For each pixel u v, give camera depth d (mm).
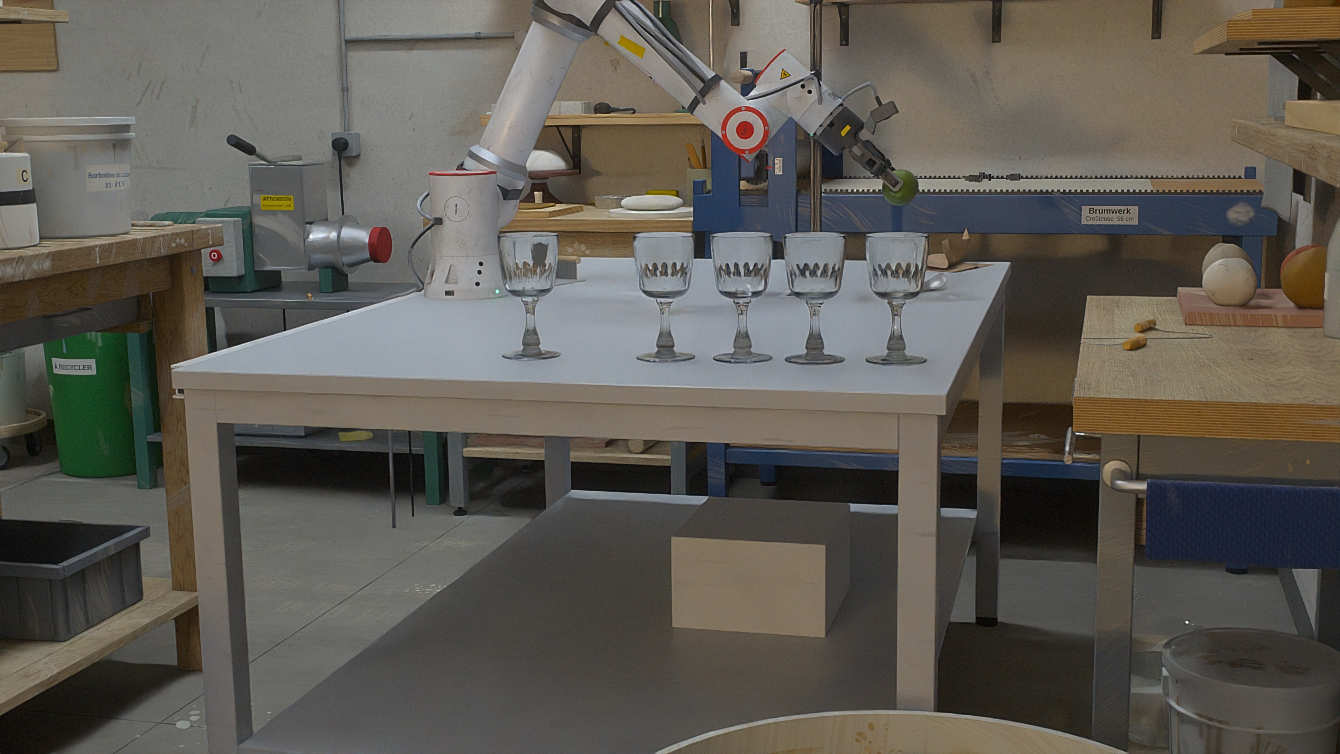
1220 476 1767
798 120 2784
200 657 3098
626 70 4487
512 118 2847
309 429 4496
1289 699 1853
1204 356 2002
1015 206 3616
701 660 2447
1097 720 1839
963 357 2078
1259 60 4064
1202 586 3545
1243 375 1867
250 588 3628
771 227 3751
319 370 2047
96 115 4936
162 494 4508
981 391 3220
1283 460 1747
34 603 2791
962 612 3392
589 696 2307
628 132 4515
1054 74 4196
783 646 2504
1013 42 4209
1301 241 3387
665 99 4472
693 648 2501
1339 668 1917
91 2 4876
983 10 4215
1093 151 4204
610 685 2349
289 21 4721
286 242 4472
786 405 1874
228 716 2144
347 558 3854
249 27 4757
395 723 2217
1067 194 3596
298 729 2201
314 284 4694
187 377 2062
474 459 4299
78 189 2770
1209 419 1723
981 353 3207
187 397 2078
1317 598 2550
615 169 4543
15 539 3078
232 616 2127
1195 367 1924
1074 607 3414
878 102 2759
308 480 4649
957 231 3658
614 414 1939
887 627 2586
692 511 3322
